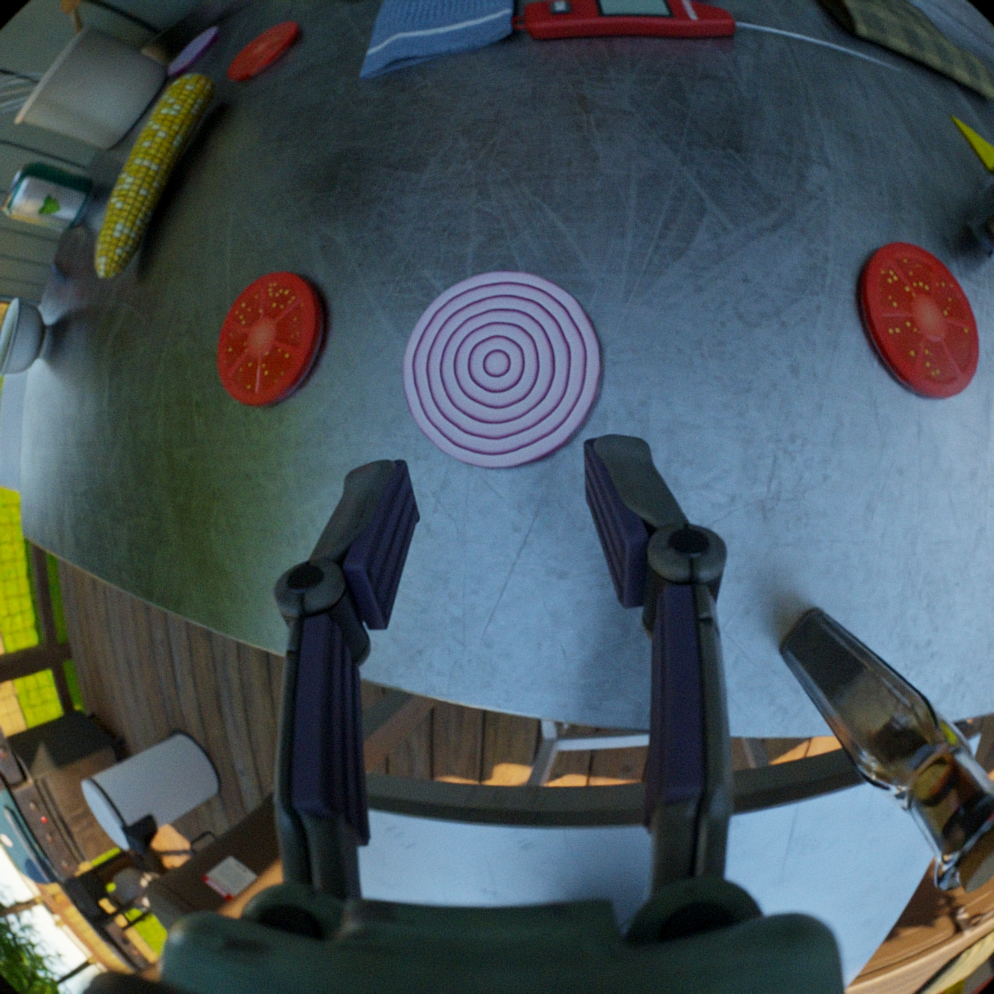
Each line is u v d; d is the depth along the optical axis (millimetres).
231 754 1485
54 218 257
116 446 260
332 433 205
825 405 149
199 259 230
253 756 1447
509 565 186
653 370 167
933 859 681
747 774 205
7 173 306
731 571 163
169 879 793
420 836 221
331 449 205
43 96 132
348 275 199
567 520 179
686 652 51
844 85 121
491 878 211
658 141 157
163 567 247
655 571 66
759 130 143
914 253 122
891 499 142
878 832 149
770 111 139
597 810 211
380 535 82
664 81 152
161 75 254
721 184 152
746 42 134
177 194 240
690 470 166
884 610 144
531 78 169
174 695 1563
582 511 177
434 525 194
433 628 196
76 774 1345
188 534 237
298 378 203
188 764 1422
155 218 248
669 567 63
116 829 963
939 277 119
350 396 201
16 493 2907
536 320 169
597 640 178
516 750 1157
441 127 183
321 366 205
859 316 141
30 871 770
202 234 229
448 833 216
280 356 203
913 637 140
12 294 833
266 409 215
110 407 262
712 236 156
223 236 223
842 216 137
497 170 177
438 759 1222
